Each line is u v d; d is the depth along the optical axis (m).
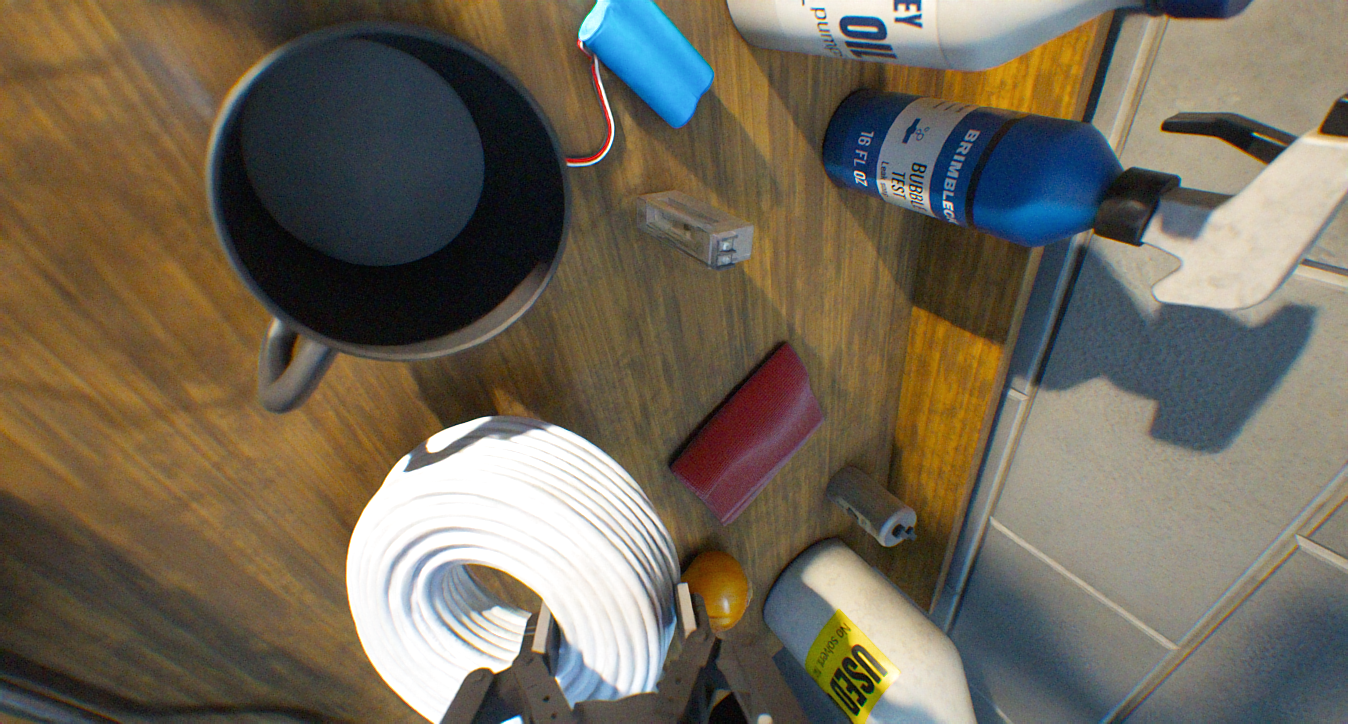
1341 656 0.432
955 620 0.860
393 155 0.246
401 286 0.251
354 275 0.246
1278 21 0.308
